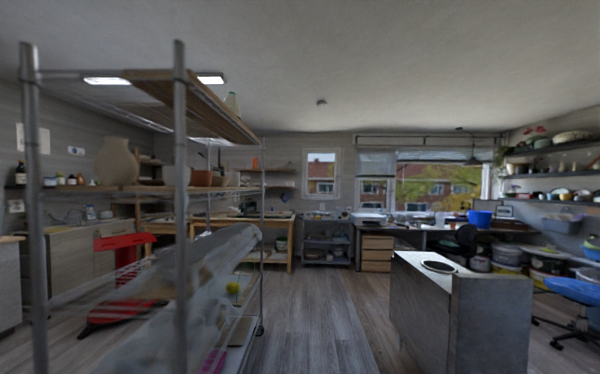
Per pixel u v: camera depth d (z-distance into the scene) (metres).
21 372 1.115
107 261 2.057
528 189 2.480
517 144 2.567
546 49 1.159
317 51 1.203
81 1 0.895
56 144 1.907
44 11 0.950
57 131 1.913
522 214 2.543
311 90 1.690
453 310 0.803
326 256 2.582
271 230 3.089
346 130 2.858
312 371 1.145
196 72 1.445
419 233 3.004
